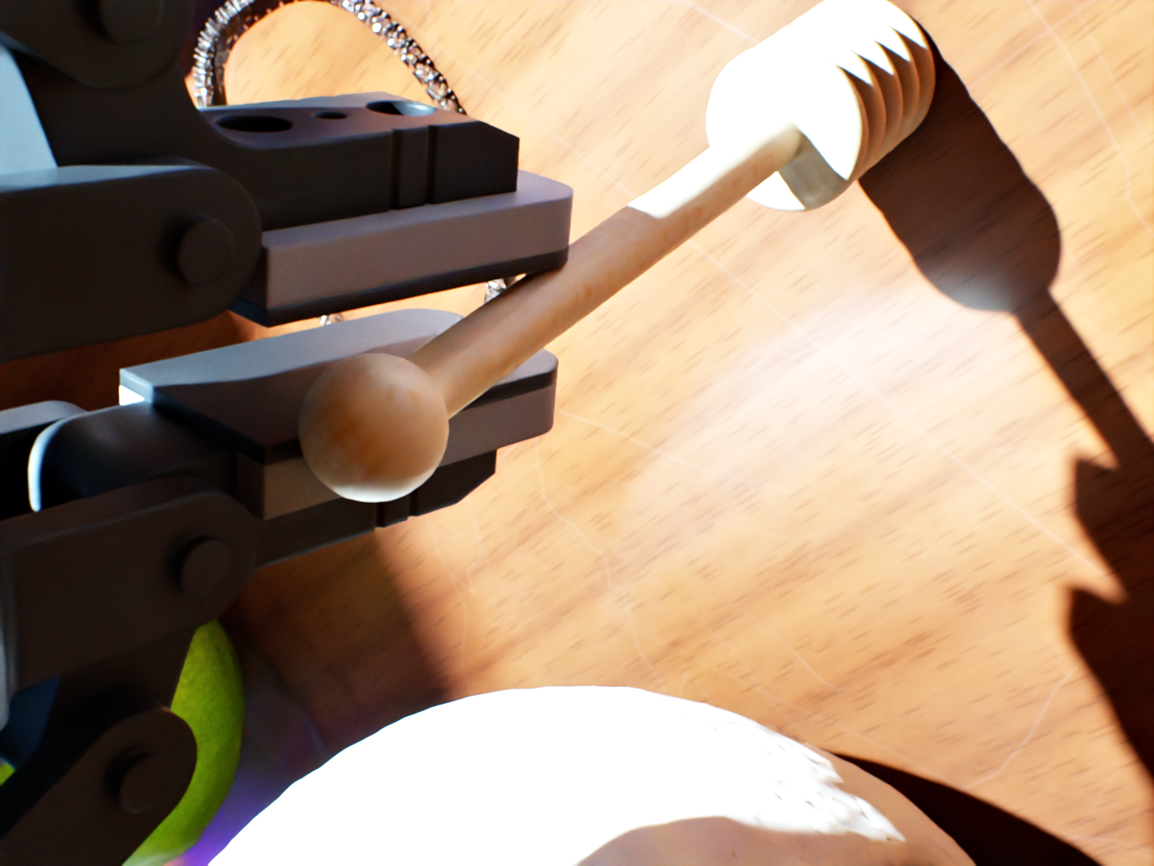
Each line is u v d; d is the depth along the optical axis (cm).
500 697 23.0
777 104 19.2
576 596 28.5
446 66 24.7
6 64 11.4
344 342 16.1
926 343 22.6
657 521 26.7
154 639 13.2
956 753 25.7
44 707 13.4
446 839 19.6
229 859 22.3
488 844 19.4
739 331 24.1
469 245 14.5
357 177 13.8
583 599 28.5
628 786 20.2
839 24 19.7
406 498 15.6
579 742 21.1
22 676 12.4
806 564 25.5
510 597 29.4
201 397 14.5
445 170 14.5
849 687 26.2
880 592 25.0
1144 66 19.4
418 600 30.7
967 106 20.7
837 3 20.7
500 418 15.5
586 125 23.9
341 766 22.3
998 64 20.3
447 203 14.6
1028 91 20.3
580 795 20.0
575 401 26.4
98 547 12.5
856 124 18.9
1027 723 24.8
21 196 11.1
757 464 25.1
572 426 26.7
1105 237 20.6
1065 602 23.4
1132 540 22.4
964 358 22.4
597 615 28.5
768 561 25.9
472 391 14.3
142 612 13.1
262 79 26.7
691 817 19.8
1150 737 23.7
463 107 24.9
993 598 24.0
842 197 22.3
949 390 22.8
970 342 22.3
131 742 13.4
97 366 32.5
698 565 26.7
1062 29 19.7
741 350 24.3
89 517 12.5
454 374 14.1
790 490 25.0
